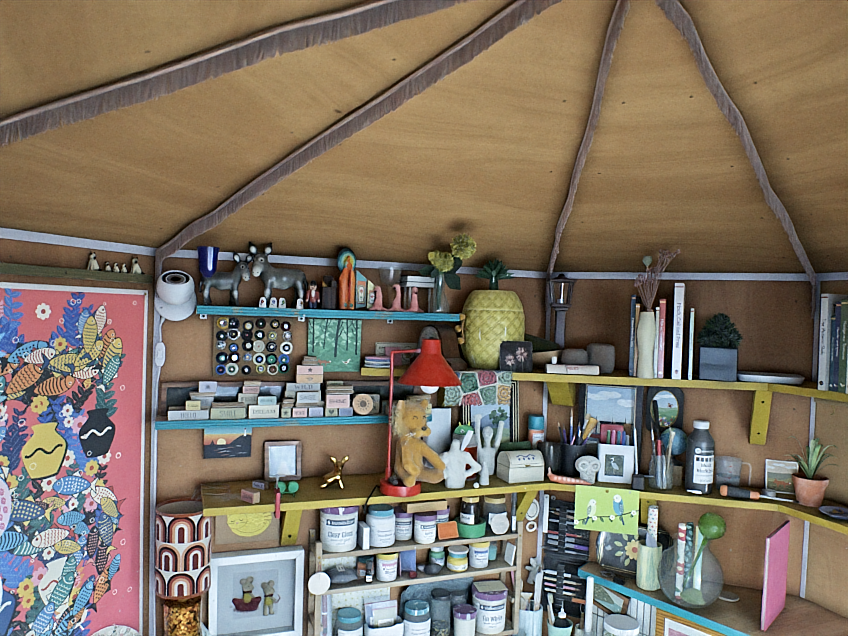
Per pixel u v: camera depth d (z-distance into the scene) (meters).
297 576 1.778
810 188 1.309
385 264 1.899
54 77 0.806
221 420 1.641
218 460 1.740
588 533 2.033
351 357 1.864
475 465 1.792
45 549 1.395
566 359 1.838
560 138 1.288
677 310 1.731
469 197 1.522
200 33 0.795
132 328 1.606
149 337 1.663
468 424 1.885
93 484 1.510
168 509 1.653
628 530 1.782
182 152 1.148
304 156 1.231
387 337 1.911
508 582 2.077
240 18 0.783
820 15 0.833
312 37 0.884
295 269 1.719
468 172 1.401
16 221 1.274
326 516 1.759
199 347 1.717
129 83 0.867
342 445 1.866
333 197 1.469
